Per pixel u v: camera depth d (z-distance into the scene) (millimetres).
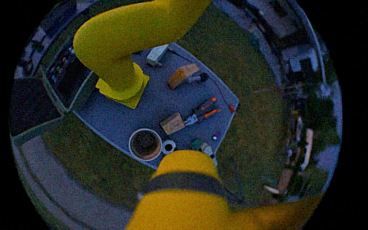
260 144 1523
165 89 353
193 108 386
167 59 353
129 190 846
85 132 717
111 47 77
